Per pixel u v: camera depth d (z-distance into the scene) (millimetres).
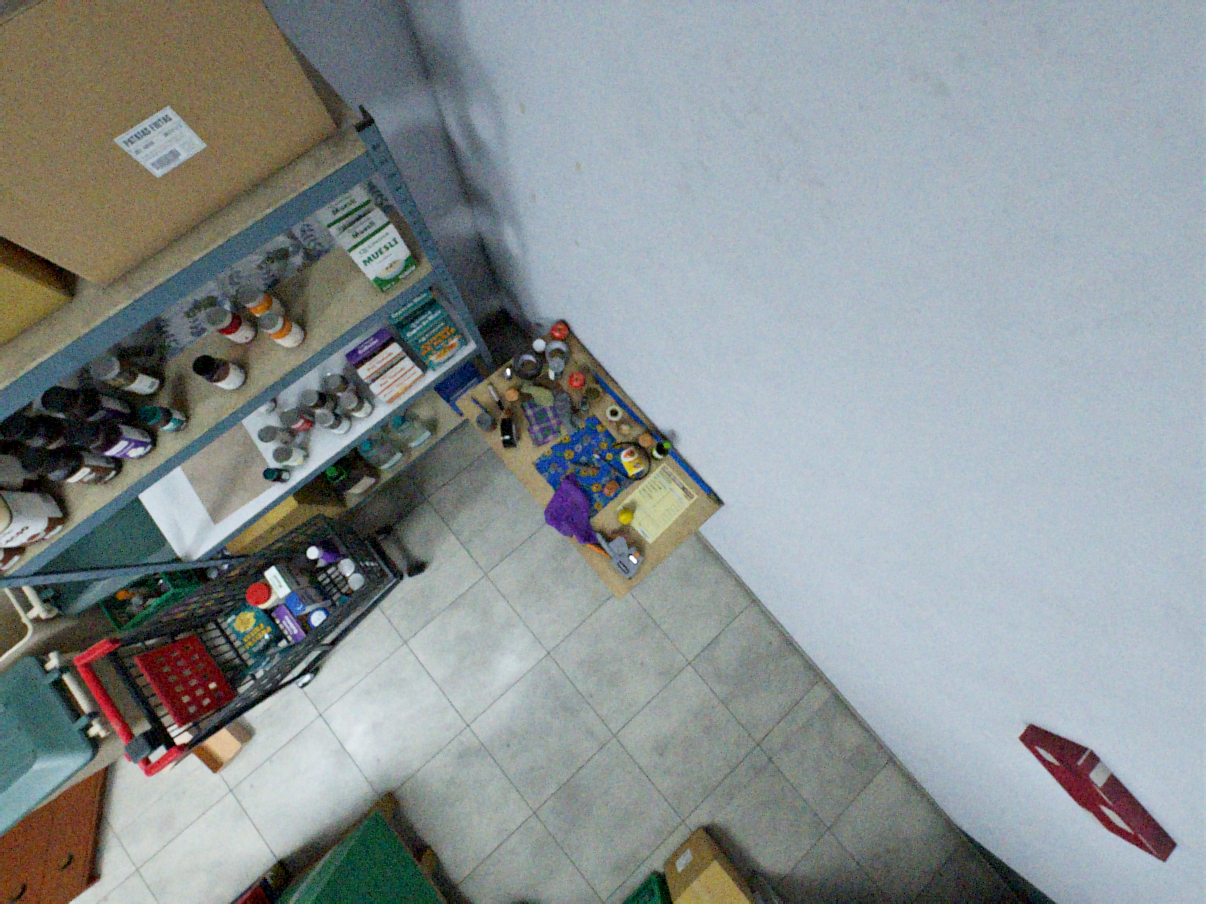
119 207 725
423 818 2341
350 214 1110
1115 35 317
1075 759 934
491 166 1441
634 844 2360
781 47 508
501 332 2878
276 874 2207
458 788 2375
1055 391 519
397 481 2670
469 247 2136
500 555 2615
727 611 2609
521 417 1897
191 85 675
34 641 1742
